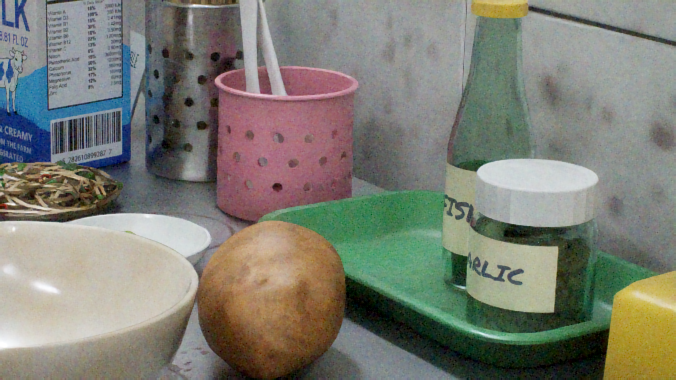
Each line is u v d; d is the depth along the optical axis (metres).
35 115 1.162
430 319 0.885
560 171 0.901
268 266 0.831
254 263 0.833
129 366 0.721
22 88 1.167
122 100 1.211
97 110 1.197
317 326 0.819
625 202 1.028
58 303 0.845
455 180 0.950
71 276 0.848
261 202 1.089
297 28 1.305
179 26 1.153
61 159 1.184
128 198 1.140
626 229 1.031
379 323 0.925
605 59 1.026
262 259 0.836
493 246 0.878
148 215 1.025
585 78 1.043
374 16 1.219
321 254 0.849
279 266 0.831
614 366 0.784
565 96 1.060
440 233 1.067
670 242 1.001
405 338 0.904
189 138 1.172
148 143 1.197
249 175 1.088
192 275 0.779
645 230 1.017
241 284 0.823
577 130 1.055
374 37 1.222
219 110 1.106
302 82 1.154
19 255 0.849
